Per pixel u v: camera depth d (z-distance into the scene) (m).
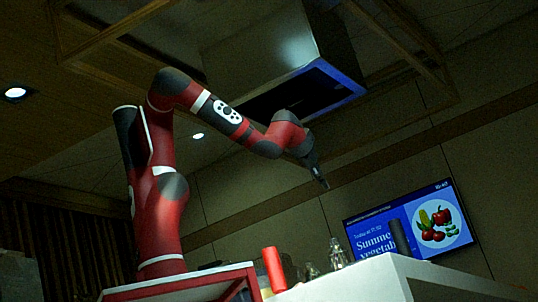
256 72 4.136
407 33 4.695
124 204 6.360
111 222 6.155
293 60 4.046
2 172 5.046
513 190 5.076
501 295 3.789
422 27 5.023
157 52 4.212
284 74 4.056
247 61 4.174
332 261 3.229
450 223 5.012
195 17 4.003
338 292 2.678
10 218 5.288
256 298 2.312
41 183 5.607
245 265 2.345
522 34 5.239
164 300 2.441
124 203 6.366
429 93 5.450
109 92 4.469
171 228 2.440
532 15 5.234
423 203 5.115
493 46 5.311
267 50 4.130
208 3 3.921
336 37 4.389
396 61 5.371
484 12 5.070
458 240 4.970
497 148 5.171
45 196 5.587
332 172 5.672
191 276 2.284
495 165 5.156
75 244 5.670
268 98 4.402
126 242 6.222
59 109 4.497
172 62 4.341
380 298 2.608
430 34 5.143
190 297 2.499
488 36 5.339
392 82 5.372
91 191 6.017
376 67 5.372
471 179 5.209
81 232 5.778
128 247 6.205
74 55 3.435
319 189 5.694
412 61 4.401
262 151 2.766
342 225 5.560
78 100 4.460
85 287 5.576
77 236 5.777
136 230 2.461
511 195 5.076
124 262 6.096
